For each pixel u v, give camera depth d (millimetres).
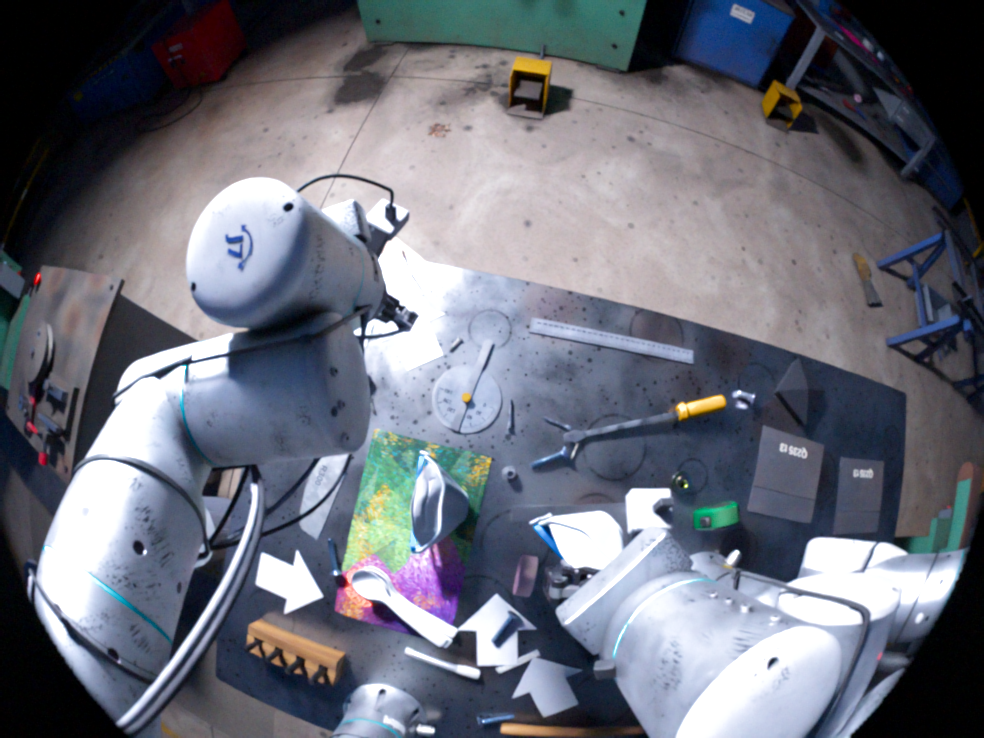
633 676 191
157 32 1686
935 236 1288
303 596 689
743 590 494
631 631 223
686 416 734
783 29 1490
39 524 1445
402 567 706
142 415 232
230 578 164
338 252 292
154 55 1835
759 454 743
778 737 110
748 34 1675
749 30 1641
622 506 727
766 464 738
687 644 169
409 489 738
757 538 706
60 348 803
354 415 293
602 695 641
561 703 638
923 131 1372
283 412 256
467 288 827
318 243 256
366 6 1861
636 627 221
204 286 237
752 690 119
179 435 254
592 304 818
